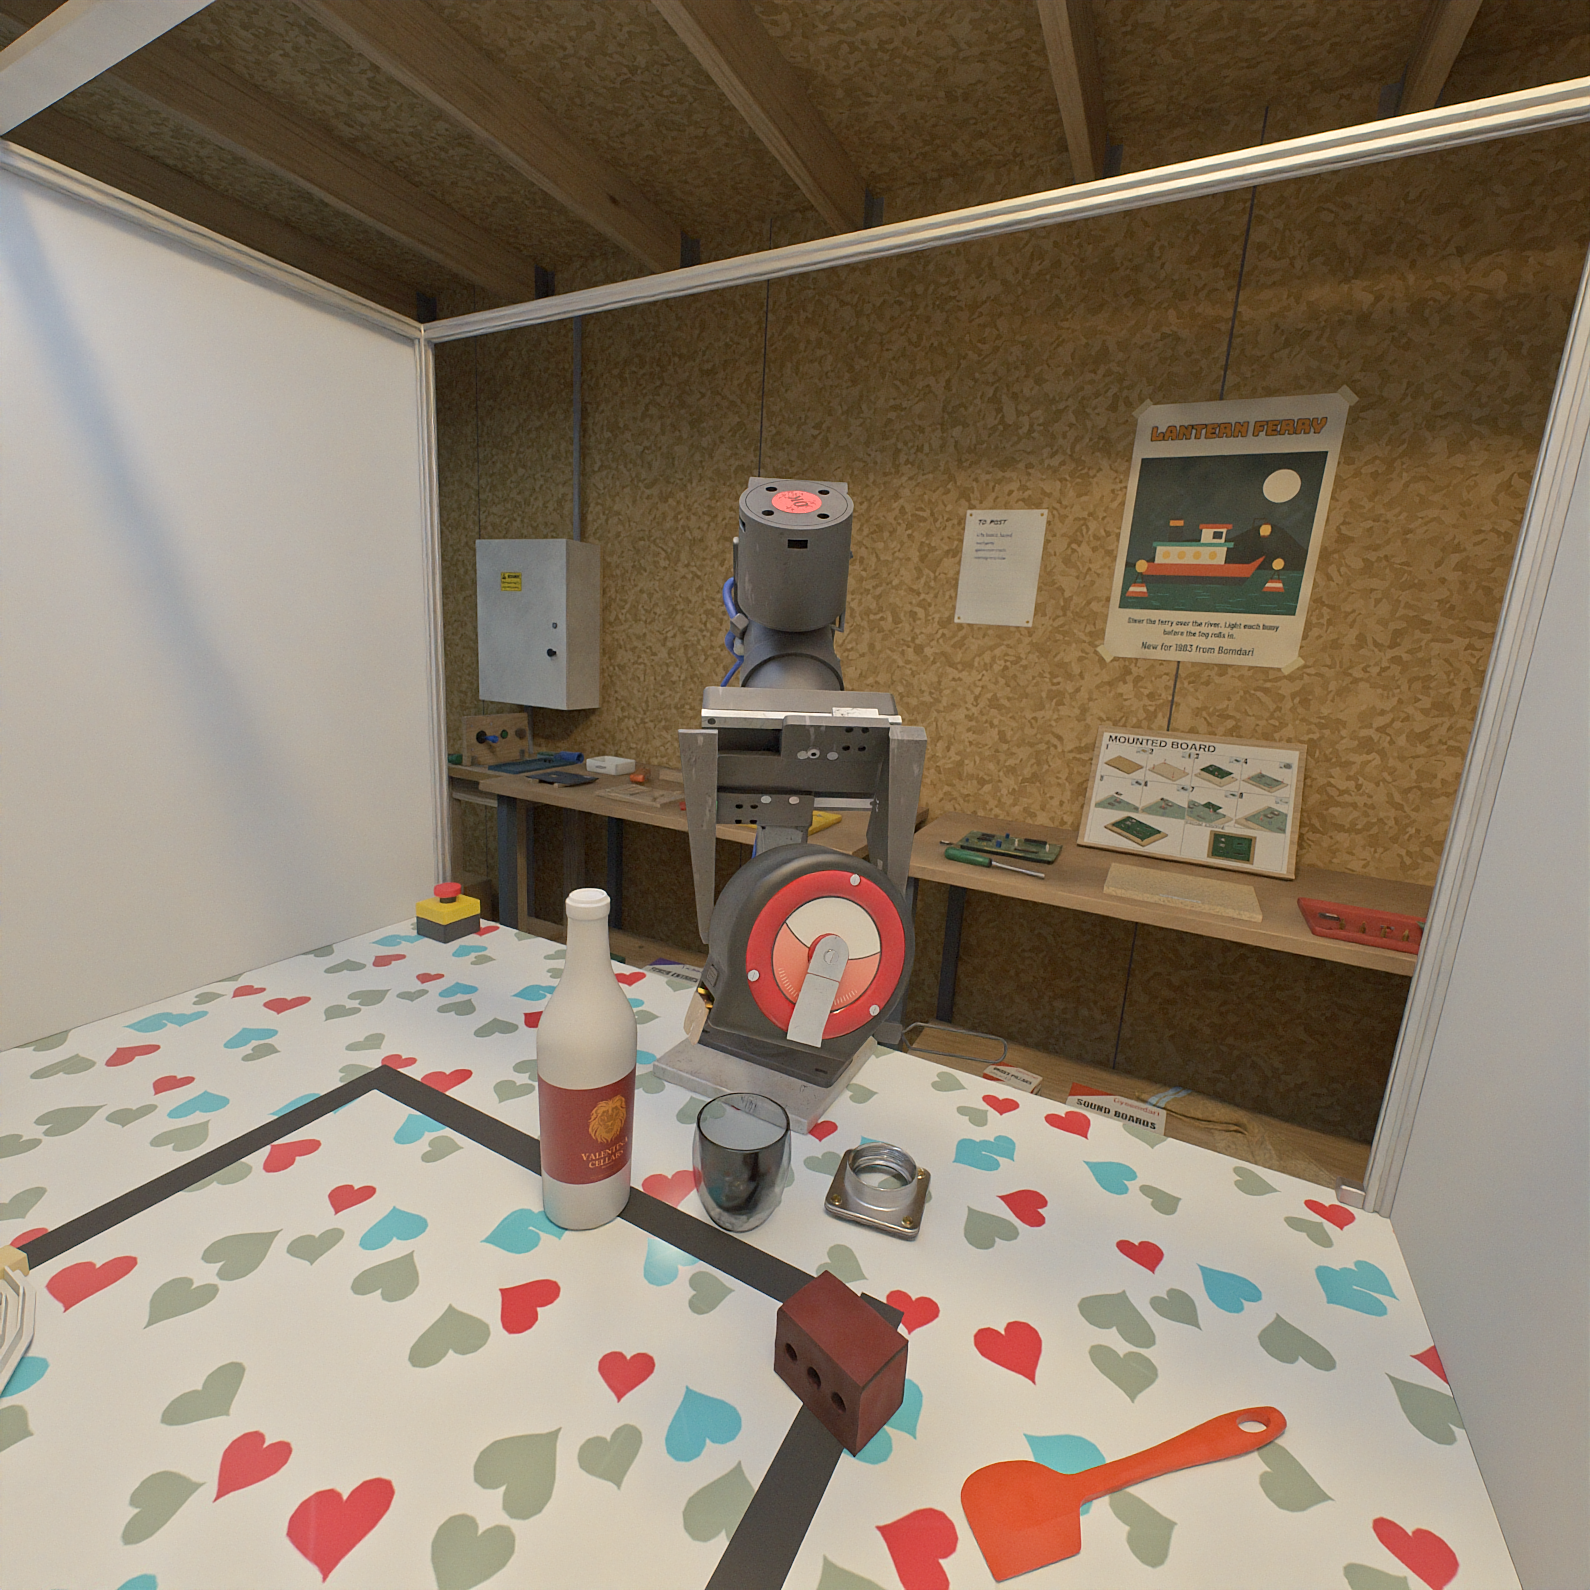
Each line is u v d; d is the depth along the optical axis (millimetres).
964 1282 595
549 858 2949
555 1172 613
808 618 407
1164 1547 425
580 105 1732
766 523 373
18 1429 450
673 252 2206
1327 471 1656
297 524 1008
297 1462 441
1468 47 1430
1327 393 1637
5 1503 413
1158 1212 683
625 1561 404
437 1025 926
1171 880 1546
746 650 446
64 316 781
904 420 2064
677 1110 788
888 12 1428
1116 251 1778
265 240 2297
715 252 2245
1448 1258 564
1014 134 1743
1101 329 1816
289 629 1018
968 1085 865
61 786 832
